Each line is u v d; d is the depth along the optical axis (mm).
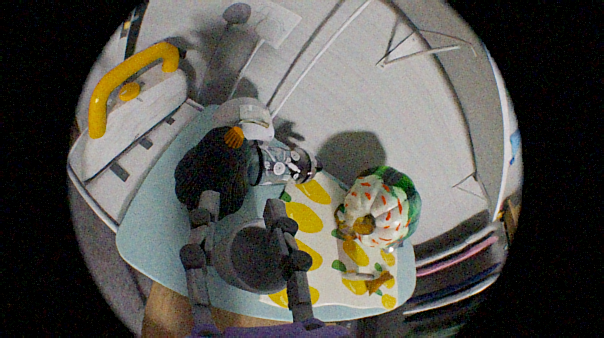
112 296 280
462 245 564
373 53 249
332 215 368
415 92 281
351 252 345
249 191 280
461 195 477
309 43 261
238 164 165
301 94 349
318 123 398
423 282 912
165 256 152
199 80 340
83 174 86
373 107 338
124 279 425
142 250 133
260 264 214
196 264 59
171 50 168
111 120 118
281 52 282
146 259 131
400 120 343
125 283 415
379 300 313
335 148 444
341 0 178
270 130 258
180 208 197
